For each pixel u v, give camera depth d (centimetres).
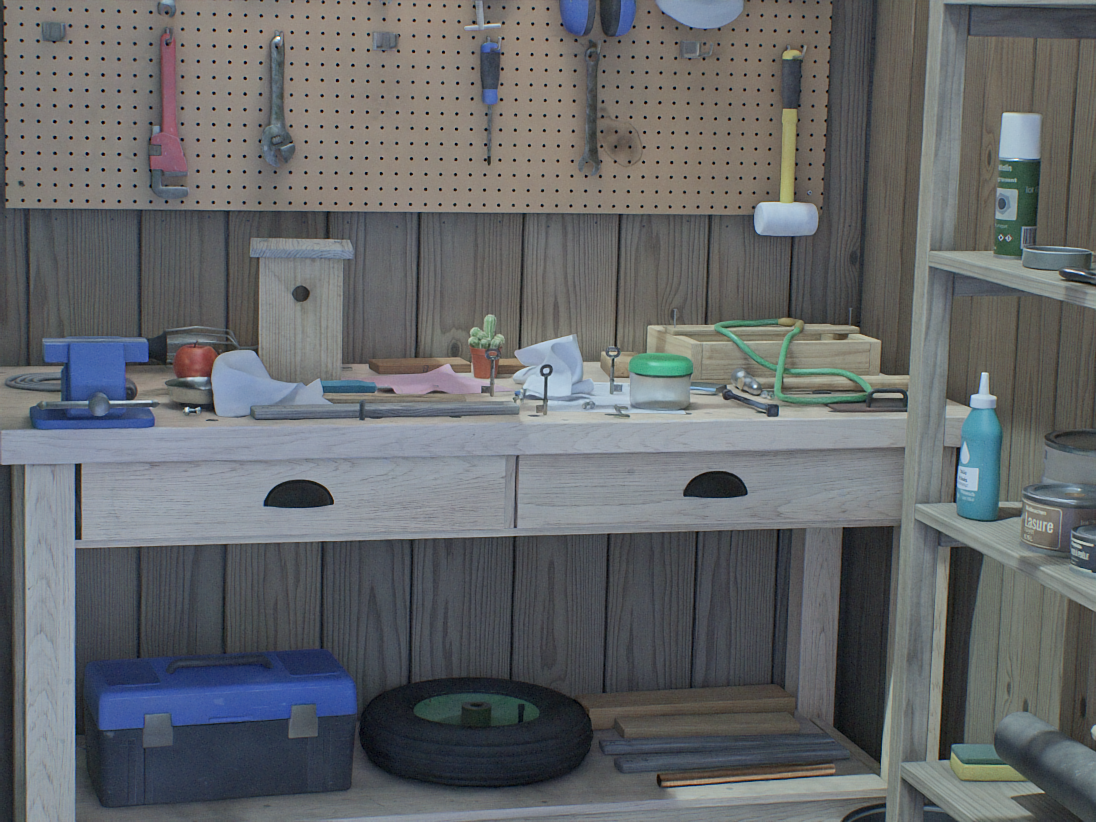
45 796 345.1
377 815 360.6
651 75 405.9
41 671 342.0
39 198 383.4
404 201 398.6
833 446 362.7
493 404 355.5
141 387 371.0
